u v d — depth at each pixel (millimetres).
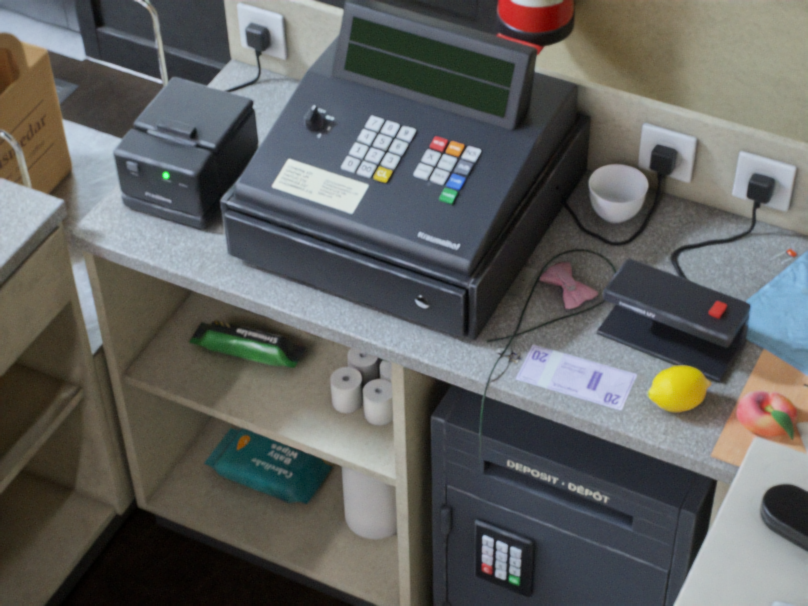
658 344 2399
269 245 2466
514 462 2540
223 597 3088
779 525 2036
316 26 2732
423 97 2495
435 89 2482
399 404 2527
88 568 3138
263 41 2765
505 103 2443
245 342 2827
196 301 2961
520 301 2473
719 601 1991
